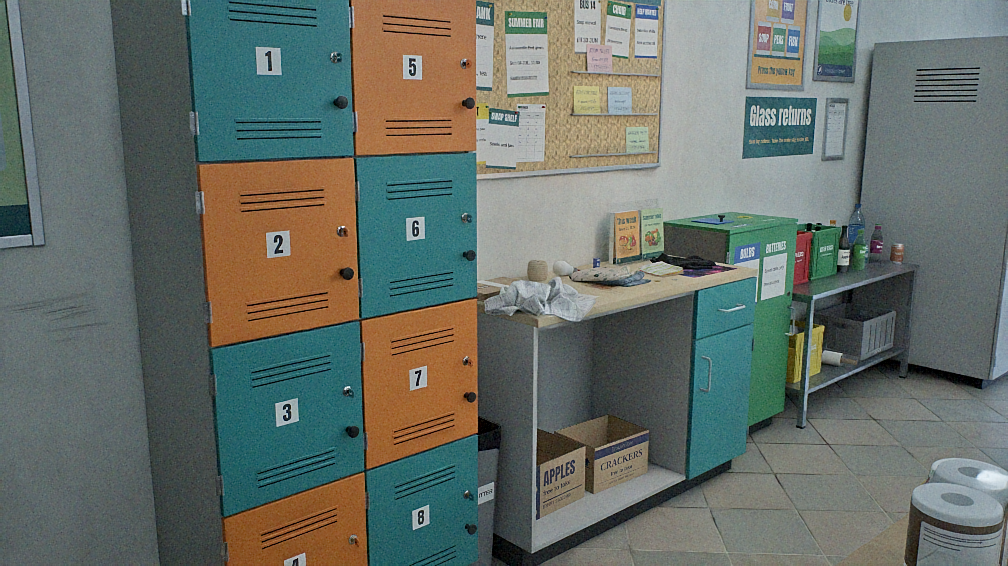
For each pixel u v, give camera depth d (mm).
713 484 3449
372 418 2255
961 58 4445
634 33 3421
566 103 3217
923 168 4661
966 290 4581
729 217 3904
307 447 2131
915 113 4653
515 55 3004
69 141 2085
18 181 2020
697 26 3724
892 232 4834
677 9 3612
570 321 2690
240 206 1913
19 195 2026
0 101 1970
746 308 3365
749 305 3377
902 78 4679
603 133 3385
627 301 2840
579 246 3418
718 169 4002
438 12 2200
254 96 1895
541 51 3087
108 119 2138
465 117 2314
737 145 4079
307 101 1986
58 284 2117
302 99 1976
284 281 2016
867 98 4920
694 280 3146
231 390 1966
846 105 4742
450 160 2301
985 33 5989
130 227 2206
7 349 2062
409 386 2324
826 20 4463
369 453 2266
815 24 4400
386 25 2100
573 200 3352
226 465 1987
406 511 2385
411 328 2298
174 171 1935
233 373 1963
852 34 4676
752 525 3110
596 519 2940
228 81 1850
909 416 4220
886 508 3245
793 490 3396
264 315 1993
